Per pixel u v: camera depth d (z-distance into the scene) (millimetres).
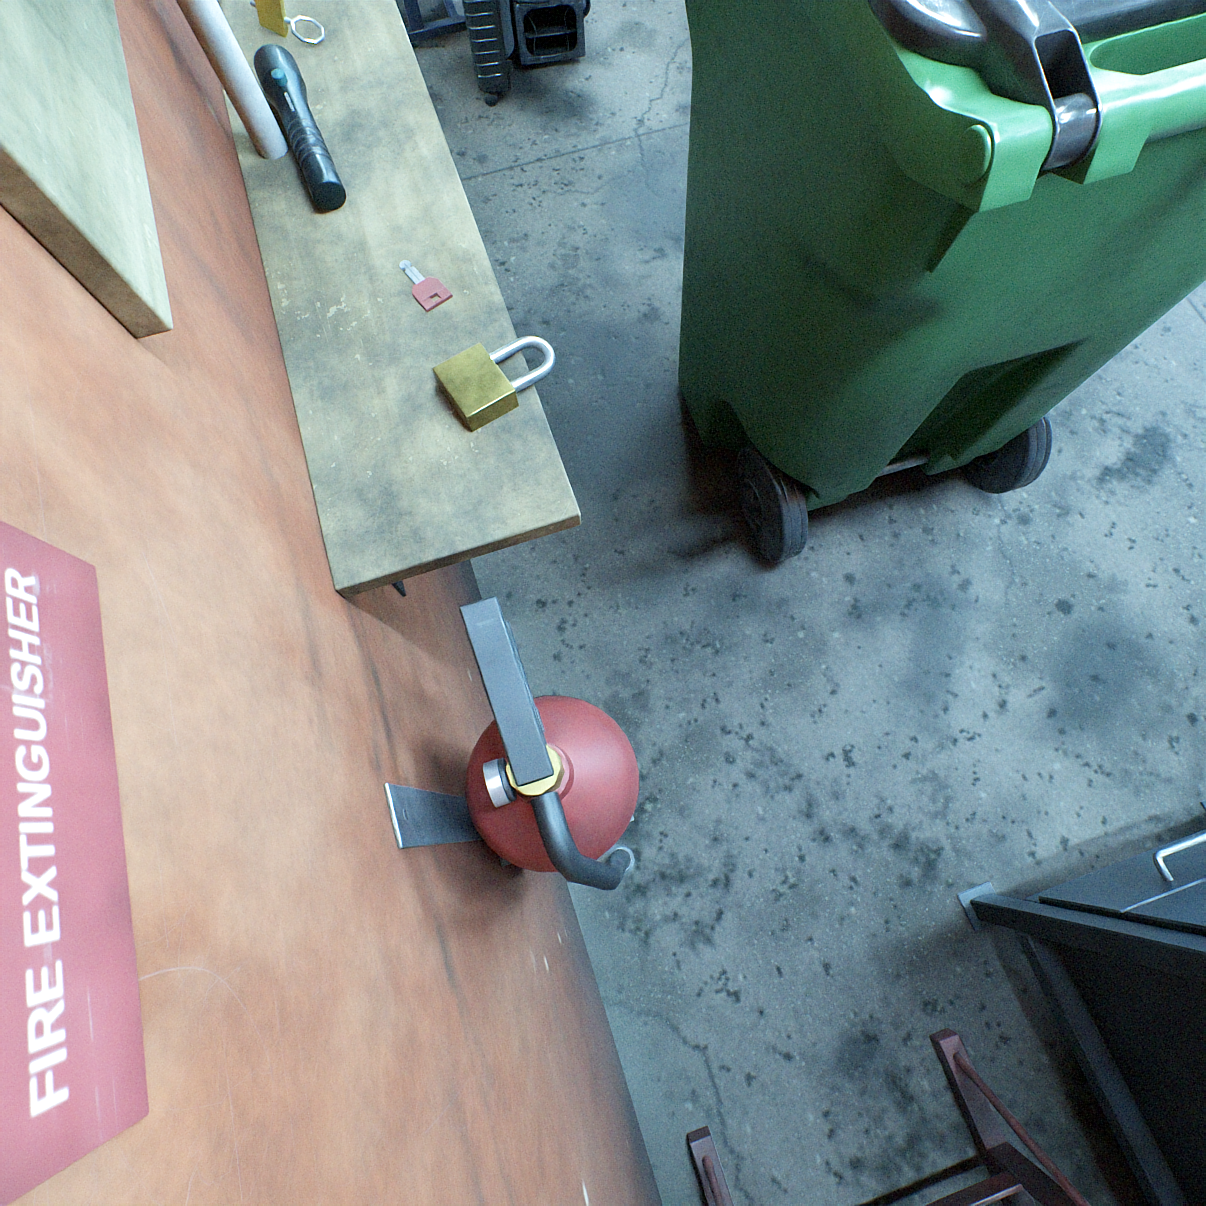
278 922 241
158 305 271
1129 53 507
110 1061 153
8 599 167
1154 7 479
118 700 195
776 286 913
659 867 1295
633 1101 1174
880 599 1465
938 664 1419
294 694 320
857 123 630
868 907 1271
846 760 1357
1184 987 861
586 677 1413
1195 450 1578
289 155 555
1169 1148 998
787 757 1360
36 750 160
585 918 1268
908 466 1422
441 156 554
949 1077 1172
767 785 1343
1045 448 1343
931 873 1289
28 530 182
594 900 1277
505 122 1925
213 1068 186
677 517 1528
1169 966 823
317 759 322
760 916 1267
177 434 286
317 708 343
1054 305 854
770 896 1278
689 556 1498
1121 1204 1129
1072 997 1082
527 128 1917
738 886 1284
